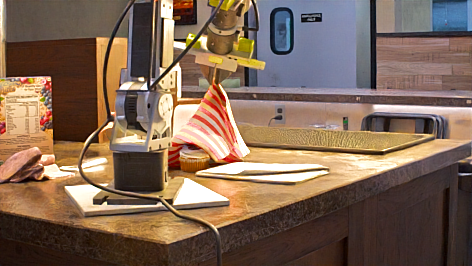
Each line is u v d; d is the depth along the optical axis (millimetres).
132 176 1191
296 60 6163
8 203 1189
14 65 2255
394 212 1637
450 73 5298
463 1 9216
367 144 1871
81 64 2078
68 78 2114
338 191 1330
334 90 4392
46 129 1634
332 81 5984
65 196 1253
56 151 1888
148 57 1173
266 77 6347
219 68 1570
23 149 1607
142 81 1231
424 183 1792
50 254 1113
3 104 1575
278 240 1221
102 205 1128
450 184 1964
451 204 1981
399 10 5607
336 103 3977
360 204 1482
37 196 1253
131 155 1186
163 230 998
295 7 6127
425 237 1846
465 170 3568
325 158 1700
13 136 1592
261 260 1180
